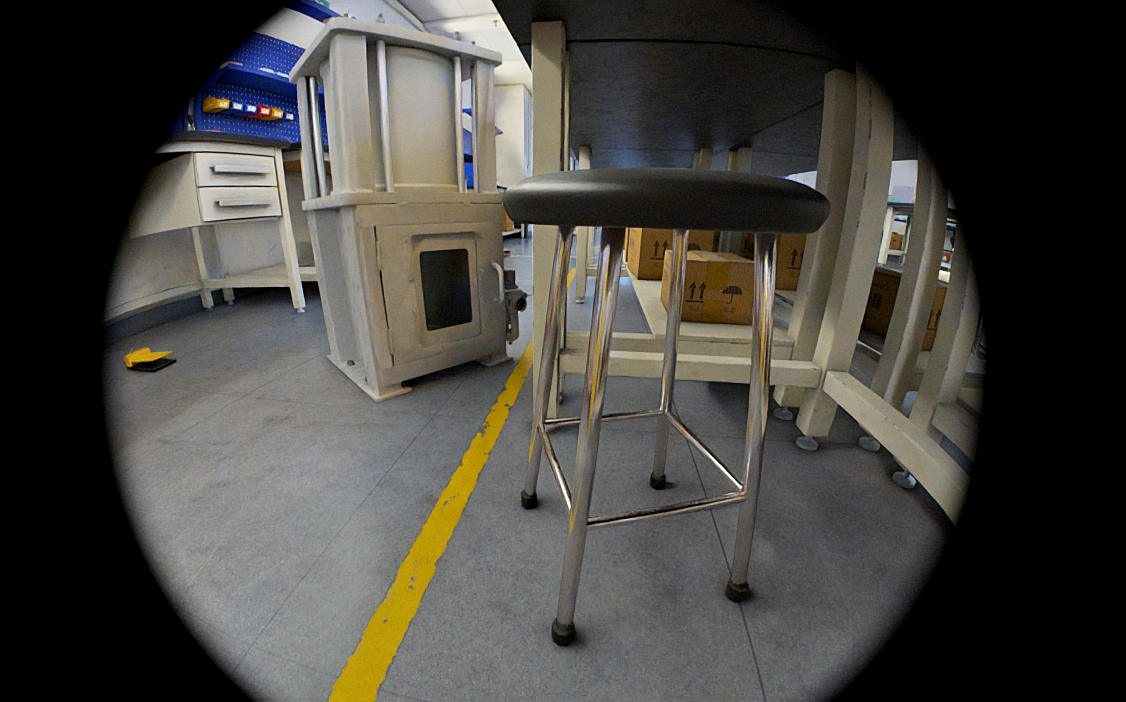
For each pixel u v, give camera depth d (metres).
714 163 2.101
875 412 0.534
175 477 0.637
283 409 0.904
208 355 1.263
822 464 0.701
